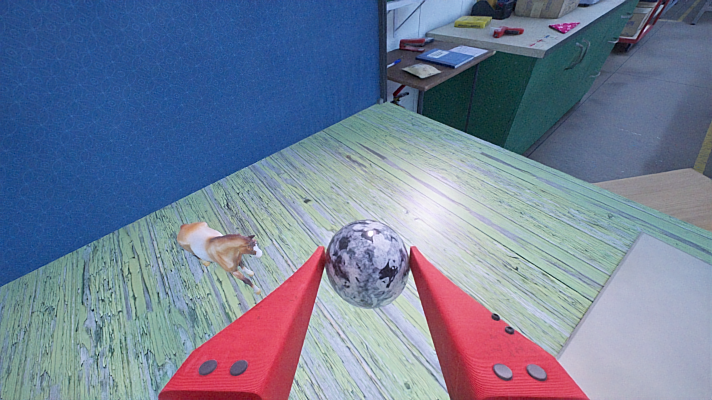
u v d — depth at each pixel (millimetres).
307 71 745
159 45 513
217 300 476
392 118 903
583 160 1869
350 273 124
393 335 408
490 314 88
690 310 394
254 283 494
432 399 347
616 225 516
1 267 525
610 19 1613
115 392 385
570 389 61
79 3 425
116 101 513
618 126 2128
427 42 1318
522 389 61
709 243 471
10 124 441
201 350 74
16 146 458
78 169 527
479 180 642
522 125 1464
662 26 3810
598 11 1424
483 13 1523
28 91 436
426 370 371
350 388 364
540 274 458
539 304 422
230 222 614
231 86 635
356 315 435
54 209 534
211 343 76
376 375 372
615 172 1755
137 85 521
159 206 665
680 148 1870
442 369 88
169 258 554
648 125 2102
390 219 578
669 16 4125
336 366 384
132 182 600
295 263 518
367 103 964
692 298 405
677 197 1049
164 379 392
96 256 575
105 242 603
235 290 487
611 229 510
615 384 339
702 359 350
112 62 483
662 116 2175
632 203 551
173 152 624
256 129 732
